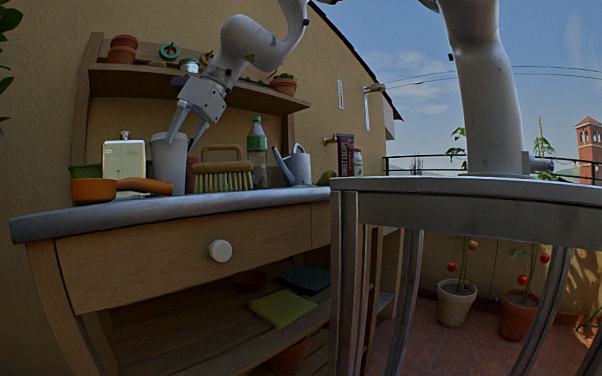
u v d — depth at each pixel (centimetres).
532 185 12.3
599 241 7.6
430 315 129.2
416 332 114.4
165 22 54.8
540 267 90.1
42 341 35.1
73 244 18.8
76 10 28.4
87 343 20.0
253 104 80.9
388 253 128.9
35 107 30.8
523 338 80.2
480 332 99.4
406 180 20.9
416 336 110.8
